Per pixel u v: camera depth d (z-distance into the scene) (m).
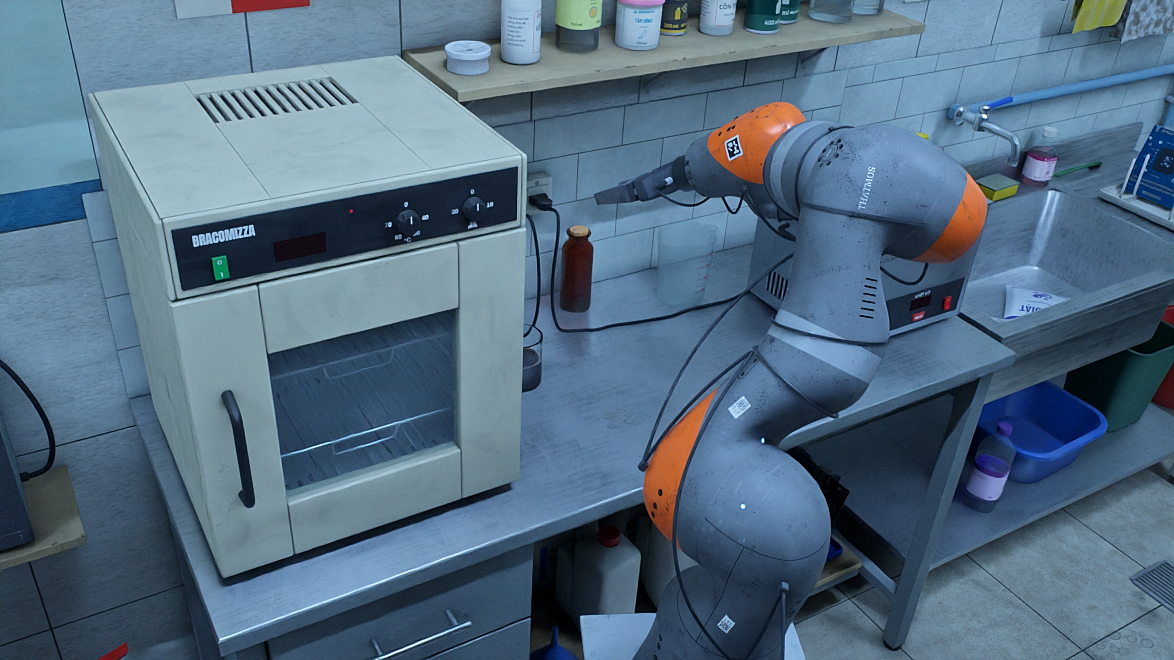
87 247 1.617
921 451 2.875
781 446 1.788
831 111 2.299
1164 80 2.913
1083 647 2.546
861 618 2.591
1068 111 2.754
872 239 1.170
